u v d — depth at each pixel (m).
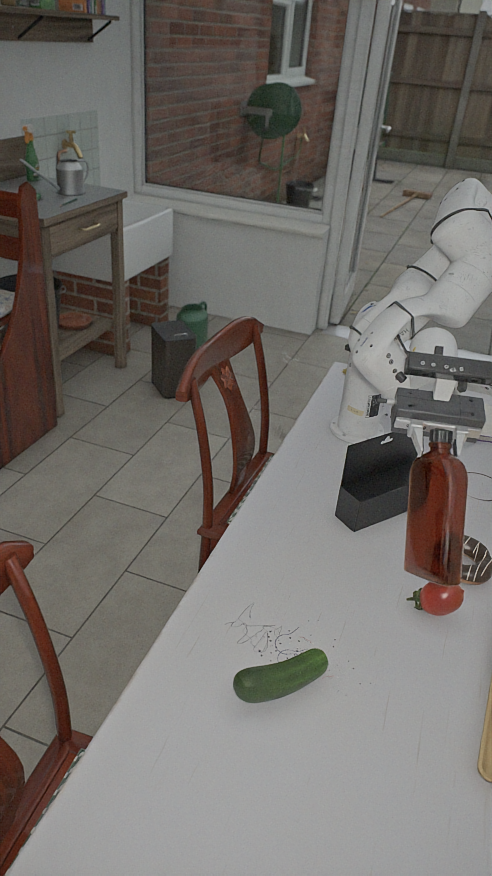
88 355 3.446
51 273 2.583
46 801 1.049
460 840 0.778
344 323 4.089
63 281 3.341
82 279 3.295
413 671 0.978
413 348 1.066
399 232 6.120
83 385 3.163
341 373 1.823
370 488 1.239
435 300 1.086
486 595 1.124
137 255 3.299
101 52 3.402
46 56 3.027
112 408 2.997
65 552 2.175
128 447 2.734
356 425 1.502
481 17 8.467
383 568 1.162
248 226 3.722
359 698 0.931
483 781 0.842
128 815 0.774
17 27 2.792
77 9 2.955
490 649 1.025
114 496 2.447
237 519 1.248
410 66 9.035
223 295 3.981
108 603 2.000
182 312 3.525
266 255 3.765
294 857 0.748
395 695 0.940
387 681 0.959
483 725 0.910
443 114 9.161
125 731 0.863
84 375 3.252
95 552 2.185
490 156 9.203
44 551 2.172
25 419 2.607
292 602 1.077
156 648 0.979
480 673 0.984
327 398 1.691
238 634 1.012
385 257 5.393
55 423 2.819
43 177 2.678
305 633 1.024
